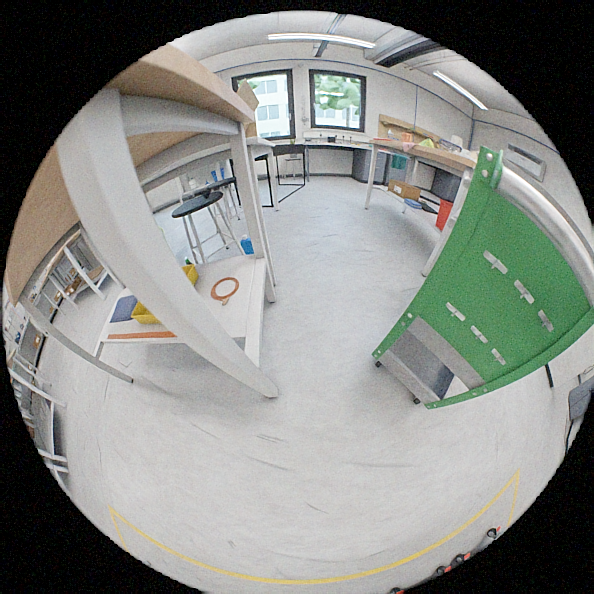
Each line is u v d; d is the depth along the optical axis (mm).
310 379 657
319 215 1553
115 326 472
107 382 555
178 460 405
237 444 493
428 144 544
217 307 511
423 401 483
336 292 926
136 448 375
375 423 529
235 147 304
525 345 124
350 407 579
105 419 403
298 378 661
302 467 444
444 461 357
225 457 453
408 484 338
